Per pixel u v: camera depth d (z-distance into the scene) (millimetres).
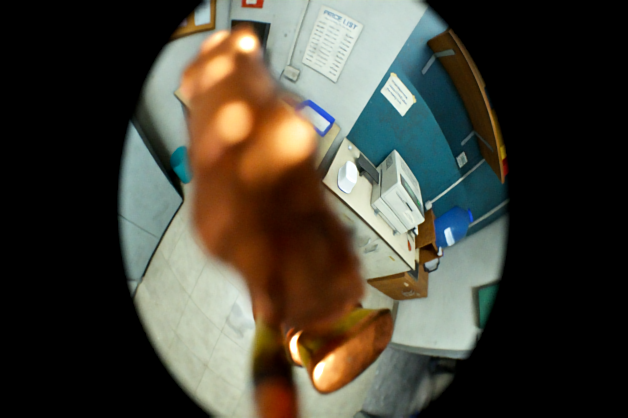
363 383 790
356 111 778
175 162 728
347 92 715
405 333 937
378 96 629
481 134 225
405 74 438
